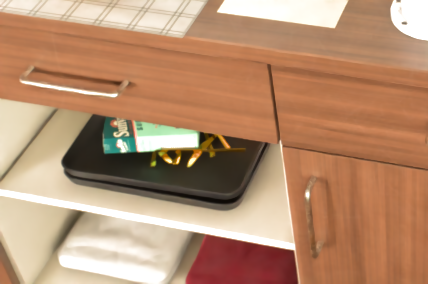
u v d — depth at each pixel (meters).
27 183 1.685
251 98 1.293
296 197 1.416
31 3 1.295
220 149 1.684
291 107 1.285
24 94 1.409
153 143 1.661
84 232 1.907
